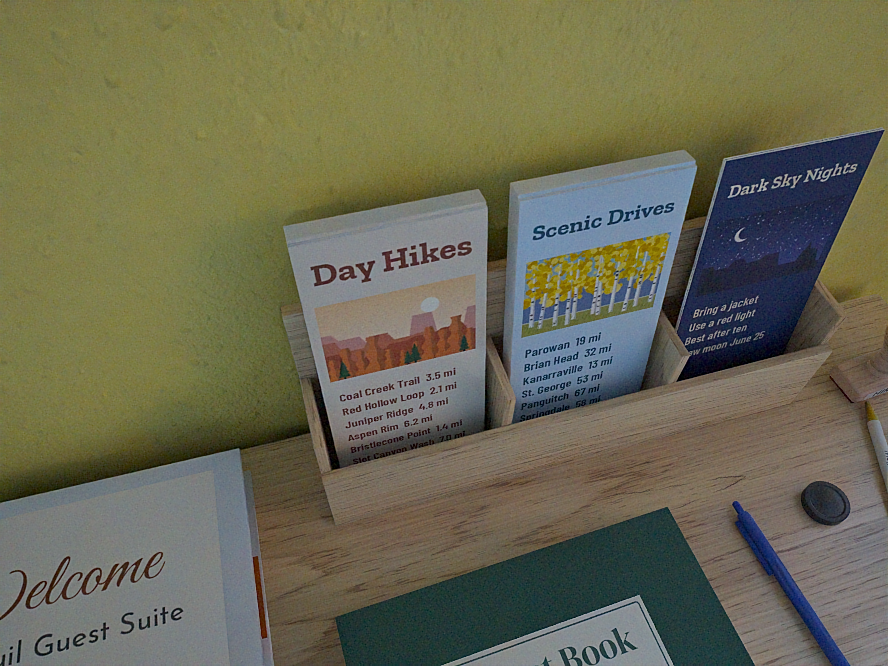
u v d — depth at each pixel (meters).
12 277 0.336
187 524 0.426
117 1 0.253
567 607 0.413
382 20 0.287
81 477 0.489
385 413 0.421
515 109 0.343
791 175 0.381
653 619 0.410
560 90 0.341
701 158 0.410
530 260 0.369
